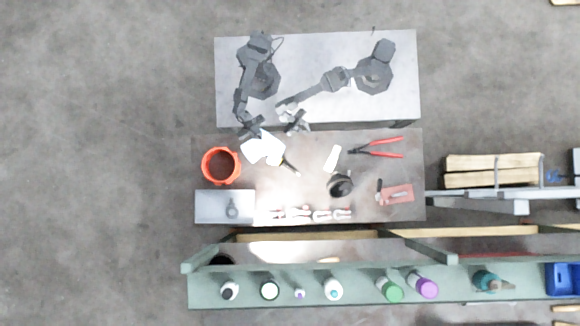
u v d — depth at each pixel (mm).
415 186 2450
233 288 1733
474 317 2279
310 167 2456
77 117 3238
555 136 3224
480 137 3225
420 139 2462
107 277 3184
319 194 2449
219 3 3275
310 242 2298
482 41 3258
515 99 3237
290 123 2358
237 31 3265
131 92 3245
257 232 3196
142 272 3185
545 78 3244
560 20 3264
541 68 3248
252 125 2164
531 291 1815
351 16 3268
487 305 2282
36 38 3265
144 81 3249
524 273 1819
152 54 3258
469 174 3035
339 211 2427
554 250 2294
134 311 3172
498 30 3261
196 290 1818
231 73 2515
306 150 2461
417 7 3270
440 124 3230
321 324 2279
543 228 2920
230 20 3269
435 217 3199
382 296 1816
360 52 2519
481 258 1808
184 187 3212
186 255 3190
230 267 1776
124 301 3176
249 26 3266
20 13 3274
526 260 1727
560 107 3234
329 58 2518
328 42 2522
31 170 3220
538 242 2296
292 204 2447
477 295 1815
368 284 1818
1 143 3230
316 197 2449
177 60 3256
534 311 2280
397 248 2296
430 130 3228
